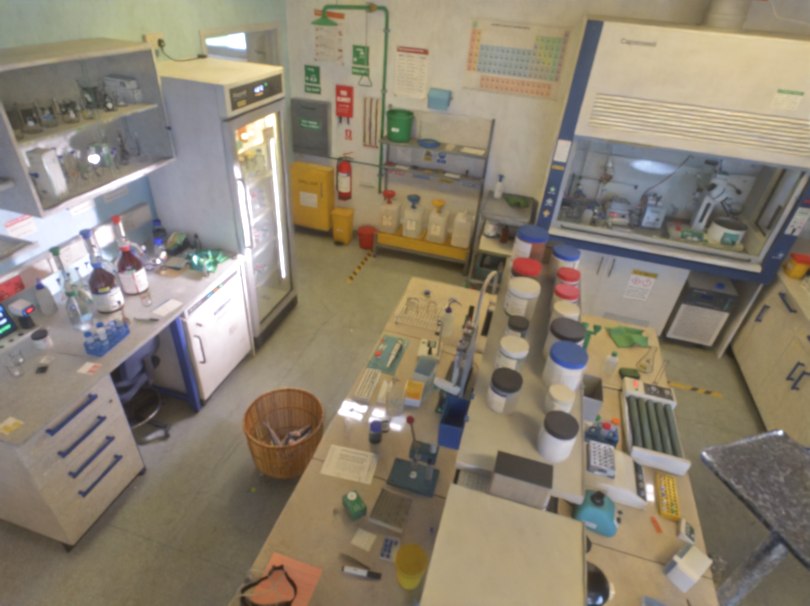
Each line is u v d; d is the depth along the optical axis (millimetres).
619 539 1801
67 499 2307
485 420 1373
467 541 1076
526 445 1310
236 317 3451
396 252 5375
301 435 3002
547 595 993
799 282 3559
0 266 2475
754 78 3046
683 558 1663
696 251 3711
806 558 1745
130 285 2793
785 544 1807
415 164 4876
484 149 4582
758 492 1983
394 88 4553
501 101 4349
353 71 4575
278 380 3614
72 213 2804
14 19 2286
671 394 2327
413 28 4236
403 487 1900
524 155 4543
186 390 3196
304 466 2790
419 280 3208
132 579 2407
